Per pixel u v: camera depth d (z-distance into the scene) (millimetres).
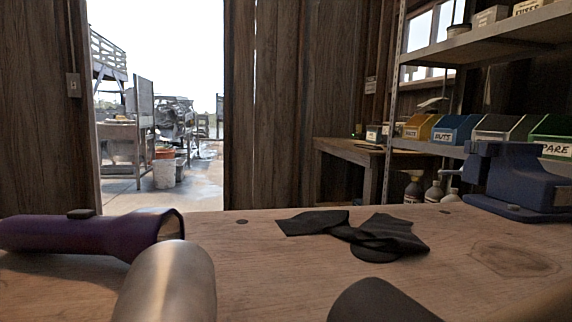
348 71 2679
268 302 239
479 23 1063
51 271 271
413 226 425
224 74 2475
